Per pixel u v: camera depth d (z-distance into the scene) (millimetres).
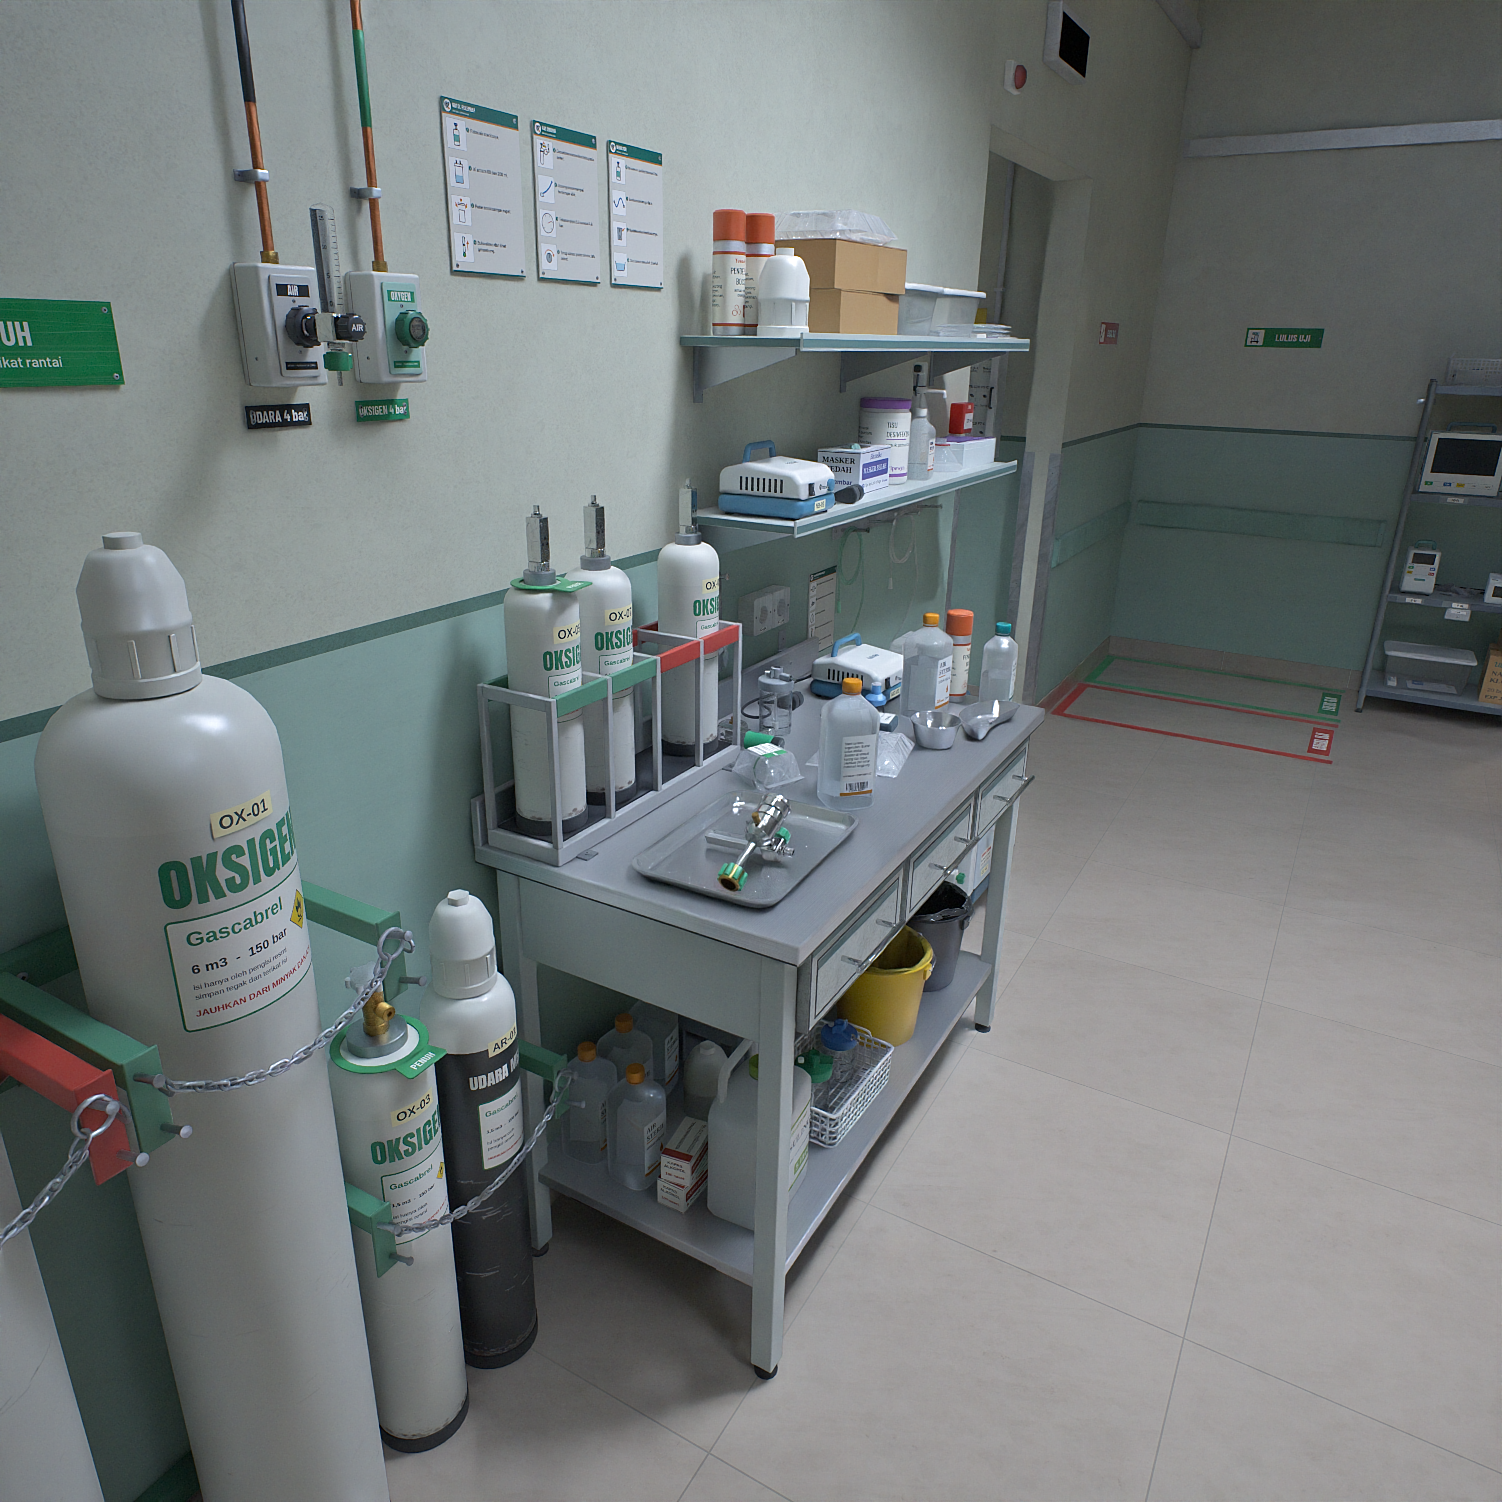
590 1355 1823
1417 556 4878
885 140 2516
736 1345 1846
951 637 2398
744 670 2379
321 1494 1339
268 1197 1173
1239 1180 2233
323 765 1448
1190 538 5658
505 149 1512
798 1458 1662
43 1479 1004
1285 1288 1979
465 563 1605
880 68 2427
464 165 1454
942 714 2219
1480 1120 2421
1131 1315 1918
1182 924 3219
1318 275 5039
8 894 1125
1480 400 4872
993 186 4402
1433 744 4732
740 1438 1690
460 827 1706
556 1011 2035
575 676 1625
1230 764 4462
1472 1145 2344
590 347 1755
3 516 1052
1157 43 4463
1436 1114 2437
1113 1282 1985
